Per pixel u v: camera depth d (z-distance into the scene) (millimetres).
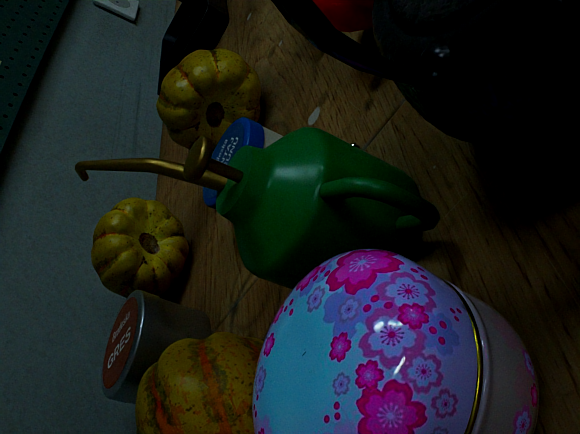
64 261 644
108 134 841
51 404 521
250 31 701
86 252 671
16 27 849
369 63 184
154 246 568
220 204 308
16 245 620
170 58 929
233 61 526
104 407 550
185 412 278
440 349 179
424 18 211
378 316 185
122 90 937
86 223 701
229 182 308
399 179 314
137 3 1154
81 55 940
